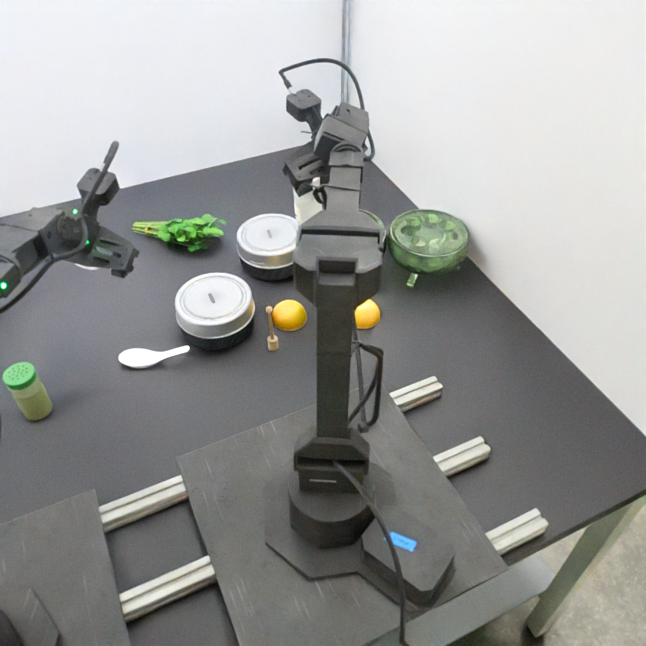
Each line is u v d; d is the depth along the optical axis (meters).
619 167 0.945
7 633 0.755
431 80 1.328
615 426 1.084
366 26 1.509
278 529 0.901
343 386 0.743
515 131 1.134
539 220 1.149
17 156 1.442
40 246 0.786
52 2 1.272
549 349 1.212
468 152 1.286
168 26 1.400
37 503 0.979
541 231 1.154
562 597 1.388
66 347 1.214
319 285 0.659
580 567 1.284
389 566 0.817
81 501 0.942
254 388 1.142
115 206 1.552
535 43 1.023
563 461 1.034
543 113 1.056
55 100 1.398
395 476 0.973
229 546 0.892
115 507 0.943
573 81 0.975
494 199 1.255
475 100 1.213
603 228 1.012
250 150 1.704
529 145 1.112
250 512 0.929
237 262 1.398
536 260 1.193
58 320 1.267
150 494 0.960
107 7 1.322
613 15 0.873
